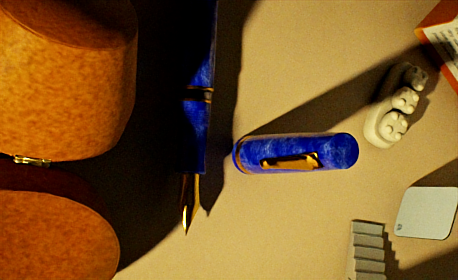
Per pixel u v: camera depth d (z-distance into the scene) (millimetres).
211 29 354
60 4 288
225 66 370
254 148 353
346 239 393
